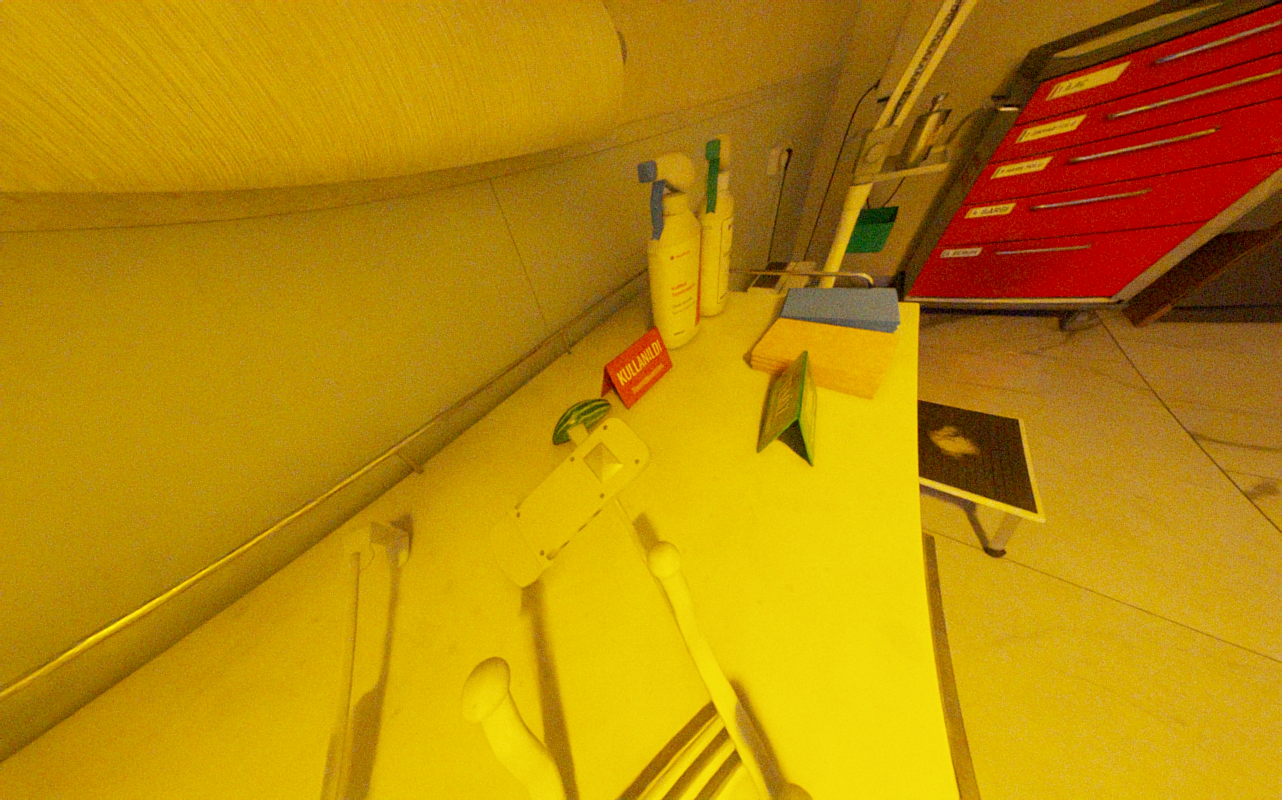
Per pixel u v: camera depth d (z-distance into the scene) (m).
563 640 0.222
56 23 0.136
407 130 0.208
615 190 0.554
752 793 0.169
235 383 0.264
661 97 0.599
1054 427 1.280
